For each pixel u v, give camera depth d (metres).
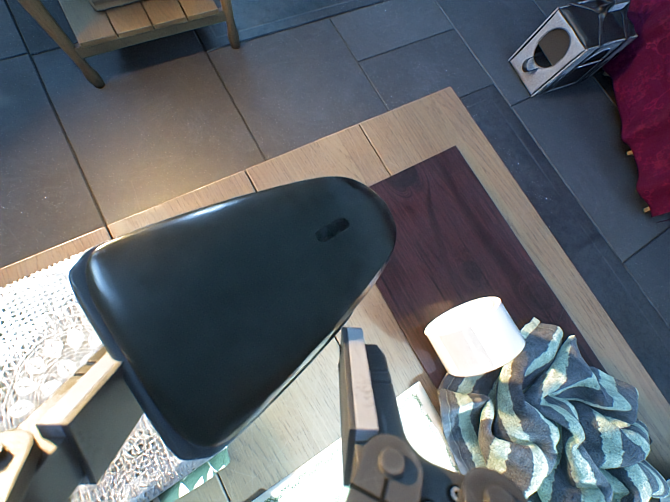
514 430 0.311
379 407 0.071
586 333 0.405
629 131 1.442
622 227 1.426
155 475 0.261
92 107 1.148
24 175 1.047
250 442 0.310
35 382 0.263
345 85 1.366
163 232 0.084
